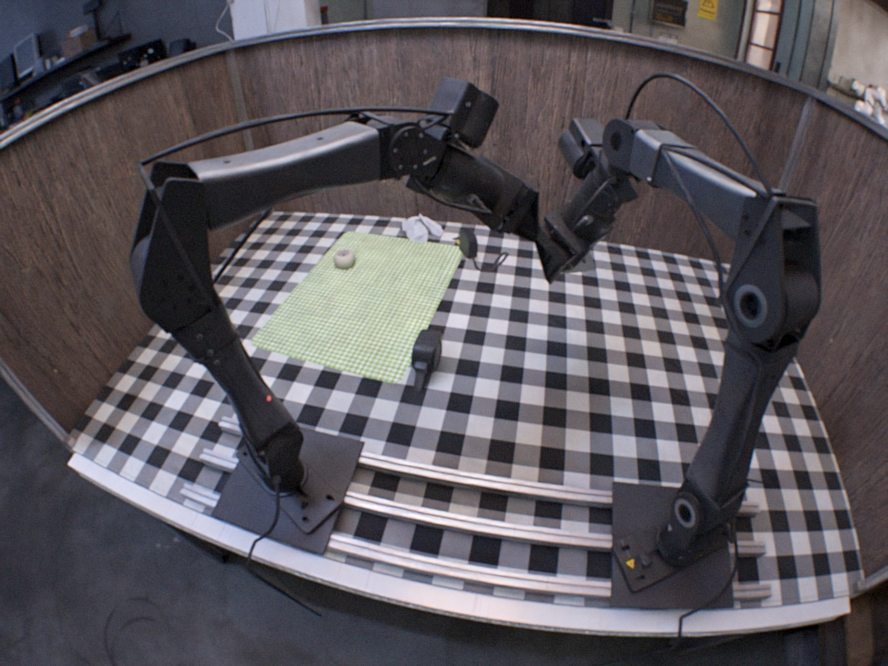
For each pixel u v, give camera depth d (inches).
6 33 68.47
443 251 41.74
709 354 30.83
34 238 20.65
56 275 23.17
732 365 13.25
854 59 73.61
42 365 22.66
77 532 45.03
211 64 34.00
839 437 22.36
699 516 15.27
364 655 38.10
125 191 28.37
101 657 32.69
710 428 14.80
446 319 34.41
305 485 22.29
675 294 36.64
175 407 27.84
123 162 27.36
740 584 17.59
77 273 25.13
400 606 42.49
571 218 22.07
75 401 26.00
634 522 20.42
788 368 29.22
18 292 19.99
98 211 26.06
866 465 18.67
